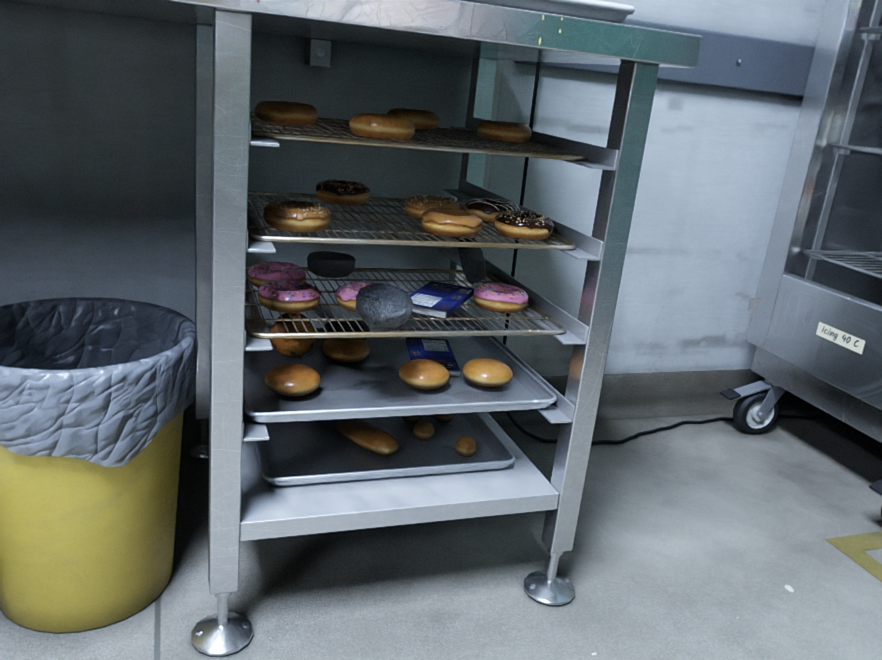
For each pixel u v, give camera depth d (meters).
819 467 1.883
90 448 0.993
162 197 1.521
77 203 1.474
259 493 1.139
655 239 1.934
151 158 1.491
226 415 0.998
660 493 1.676
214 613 1.174
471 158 1.593
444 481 1.230
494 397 1.242
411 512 1.149
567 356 1.963
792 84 1.886
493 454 1.334
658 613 1.284
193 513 1.421
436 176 1.691
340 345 1.291
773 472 1.831
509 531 1.472
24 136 1.409
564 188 1.803
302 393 1.139
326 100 1.562
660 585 1.358
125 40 1.411
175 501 1.193
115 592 1.111
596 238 1.119
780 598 1.359
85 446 0.988
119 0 0.867
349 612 1.207
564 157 1.095
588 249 1.137
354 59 1.554
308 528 1.100
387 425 1.399
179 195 1.530
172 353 1.046
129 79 1.434
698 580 1.384
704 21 1.780
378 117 1.021
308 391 1.144
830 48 1.727
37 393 0.943
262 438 1.031
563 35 0.921
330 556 1.340
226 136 0.886
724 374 2.148
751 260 2.056
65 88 1.405
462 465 1.244
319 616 1.191
